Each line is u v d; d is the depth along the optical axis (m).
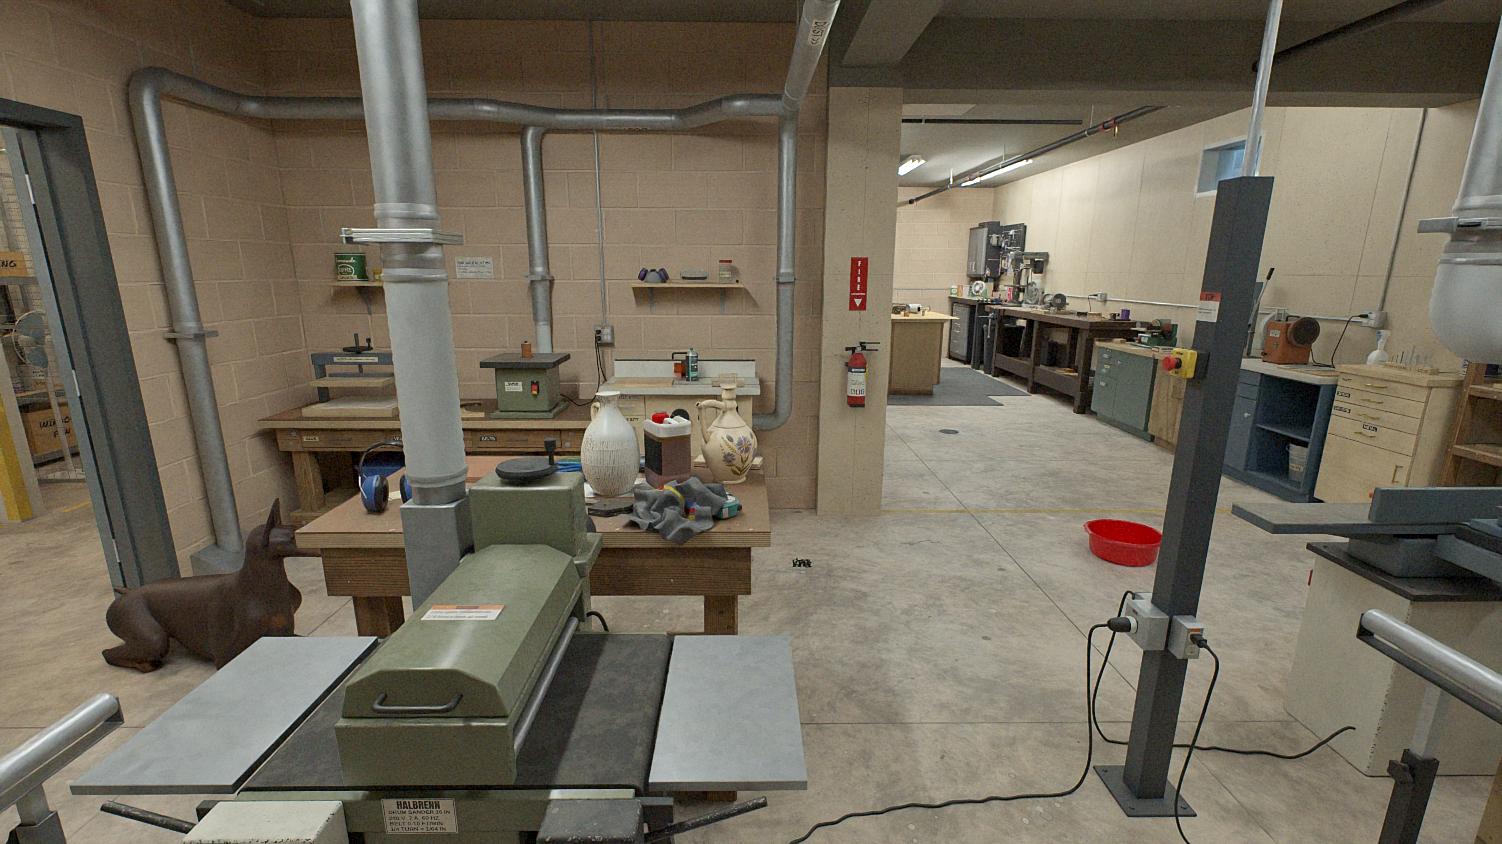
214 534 3.413
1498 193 1.361
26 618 3.008
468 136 3.856
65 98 2.656
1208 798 2.014
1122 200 7.513
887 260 3.932
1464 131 3.956
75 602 3.152
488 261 4.021
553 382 3.768
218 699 1.153
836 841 1.857
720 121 3.855
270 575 2.543
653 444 2.023
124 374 2.916
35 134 2.669
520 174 3.908
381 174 1.180
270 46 3.731
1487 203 1.371
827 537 3.953
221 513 3.333
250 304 3.656
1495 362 1.462
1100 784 2.067
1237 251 1.624
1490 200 1.368
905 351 8.285
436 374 1.274
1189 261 6.387
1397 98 3.897
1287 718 2.375
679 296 4.087
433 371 1.269
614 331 4.132
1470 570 2.023
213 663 2.674
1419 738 1.375
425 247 1.224
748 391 3.574
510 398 3.658
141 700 2.445
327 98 3.495
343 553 1.746
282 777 0.977
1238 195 1.594
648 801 0.960
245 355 3.620
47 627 2.934
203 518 3.338
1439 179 4.098
